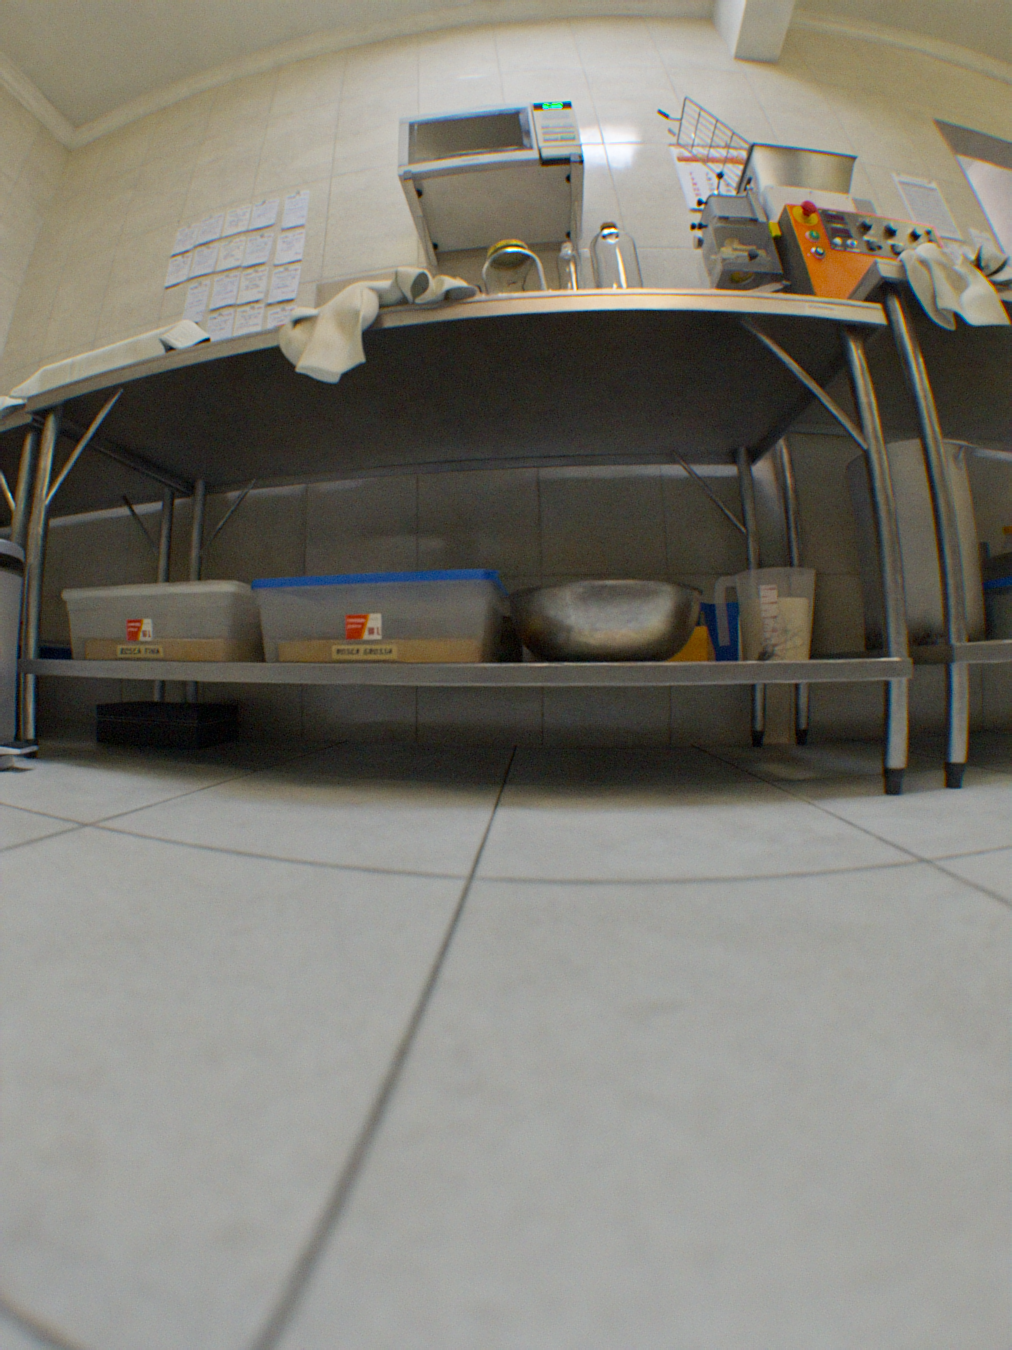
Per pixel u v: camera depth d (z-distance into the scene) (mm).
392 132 1638
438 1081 211
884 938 277
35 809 622
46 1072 182
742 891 403
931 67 1127
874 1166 112
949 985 204
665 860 502
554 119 1119
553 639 824
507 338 876
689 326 786
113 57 1639
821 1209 103
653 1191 133
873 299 722
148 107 1954
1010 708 1087
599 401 1088
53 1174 126
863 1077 162
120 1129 159
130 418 1135
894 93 1187
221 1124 173
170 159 1886
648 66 1433
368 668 808
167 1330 76
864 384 664
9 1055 186
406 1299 98
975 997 184
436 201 1301
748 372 899
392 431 1278
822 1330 58
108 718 1269
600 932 361
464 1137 174
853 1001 221
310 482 1558
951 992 197
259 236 1717
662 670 717
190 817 663
